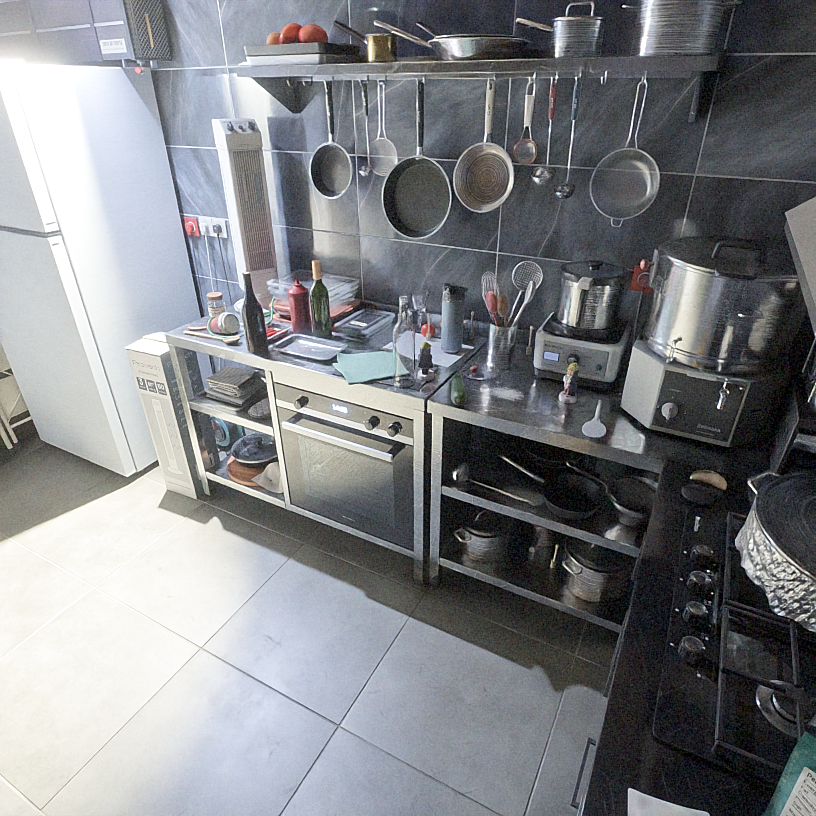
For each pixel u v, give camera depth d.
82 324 2.355
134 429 2.721
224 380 2.341
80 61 2.301
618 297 1.706
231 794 1.543
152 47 2.204
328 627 2.034
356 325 2.302
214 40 2.171
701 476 1.357
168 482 2.704
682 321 1.423
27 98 1.963
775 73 1.437
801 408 1.298
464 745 1.663
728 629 0.976
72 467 2.900
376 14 1.841
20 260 2.308
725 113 1.526
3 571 2.265
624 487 1.808
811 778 0.616
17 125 1.956
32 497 2.684
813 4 1.343
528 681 1.846
